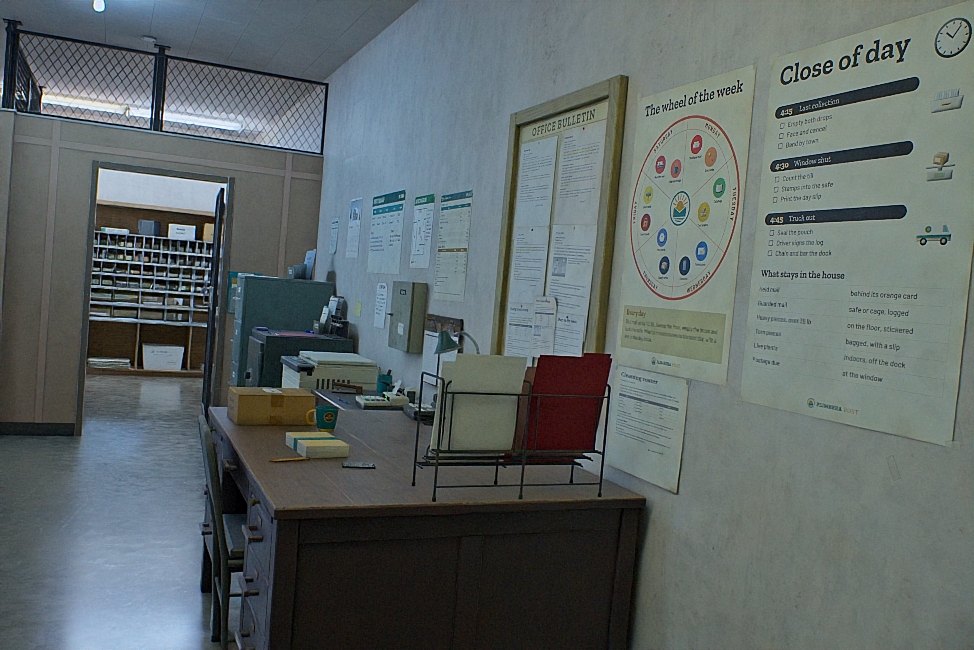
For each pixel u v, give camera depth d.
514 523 2.390
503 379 2.342
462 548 2.329
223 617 2.667
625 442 2.714
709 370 2.360
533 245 3.357
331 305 6.037
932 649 1.678
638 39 2.789
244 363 6.038
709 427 2.349
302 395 3.258
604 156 2.867
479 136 3.975
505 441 2.398
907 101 1.809
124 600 3.344
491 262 3.763
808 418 2.019
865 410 1.865
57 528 4.151
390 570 2.255
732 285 2.294
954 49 1.711
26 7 5.665
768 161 2.193
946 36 1.729
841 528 1.908
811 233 2.041
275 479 2.373
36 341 6.184
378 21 5.383
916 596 1.720
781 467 2.090
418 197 4.715
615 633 2.554
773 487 2.111
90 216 6.260
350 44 5.967
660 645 2.488
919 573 1.717
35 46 6.724
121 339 10.227
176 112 9.098
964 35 1.691
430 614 2.313
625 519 2.537
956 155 1.694
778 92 2.173
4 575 3.481
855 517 1.874
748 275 2.241
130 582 3.539
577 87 3.146
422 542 2.287
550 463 2.565
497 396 2.349
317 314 6.228
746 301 2.242
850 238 1.930
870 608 1.821
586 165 3.016
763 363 2.167
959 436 1.655
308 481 2.384
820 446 1.980
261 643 2.206
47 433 6.256
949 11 1.725
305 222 6.935
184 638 3.051
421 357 4.520
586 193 3.005
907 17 1.823
